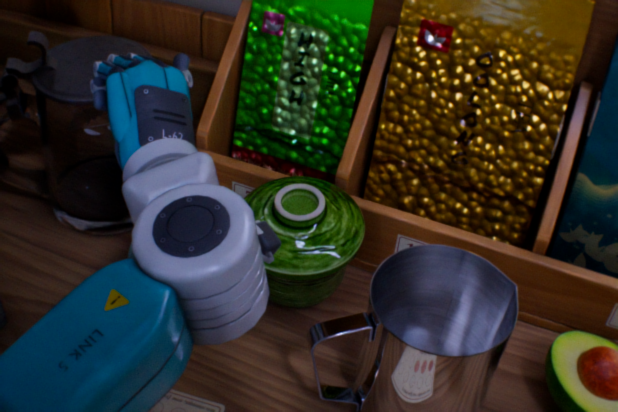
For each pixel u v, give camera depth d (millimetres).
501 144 553
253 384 515
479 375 438
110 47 570
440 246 483
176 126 420
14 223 610
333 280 541
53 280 569
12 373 309
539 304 556
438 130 565
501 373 536
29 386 304
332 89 584
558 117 529
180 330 346
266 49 589
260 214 526
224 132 623
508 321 463
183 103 434
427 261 491
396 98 566
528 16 507
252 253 350
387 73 585
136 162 396
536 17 505
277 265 506
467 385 440
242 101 613
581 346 504
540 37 510
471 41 528
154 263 338
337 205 535
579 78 549
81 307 330
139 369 322
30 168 663
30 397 301
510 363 543
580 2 490
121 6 711
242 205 357
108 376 310
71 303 331
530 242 606
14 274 569
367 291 586
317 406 506
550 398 521
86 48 567
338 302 576
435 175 581
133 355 317
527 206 565
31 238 599
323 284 535
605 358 479
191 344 364
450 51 537
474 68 536
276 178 580
